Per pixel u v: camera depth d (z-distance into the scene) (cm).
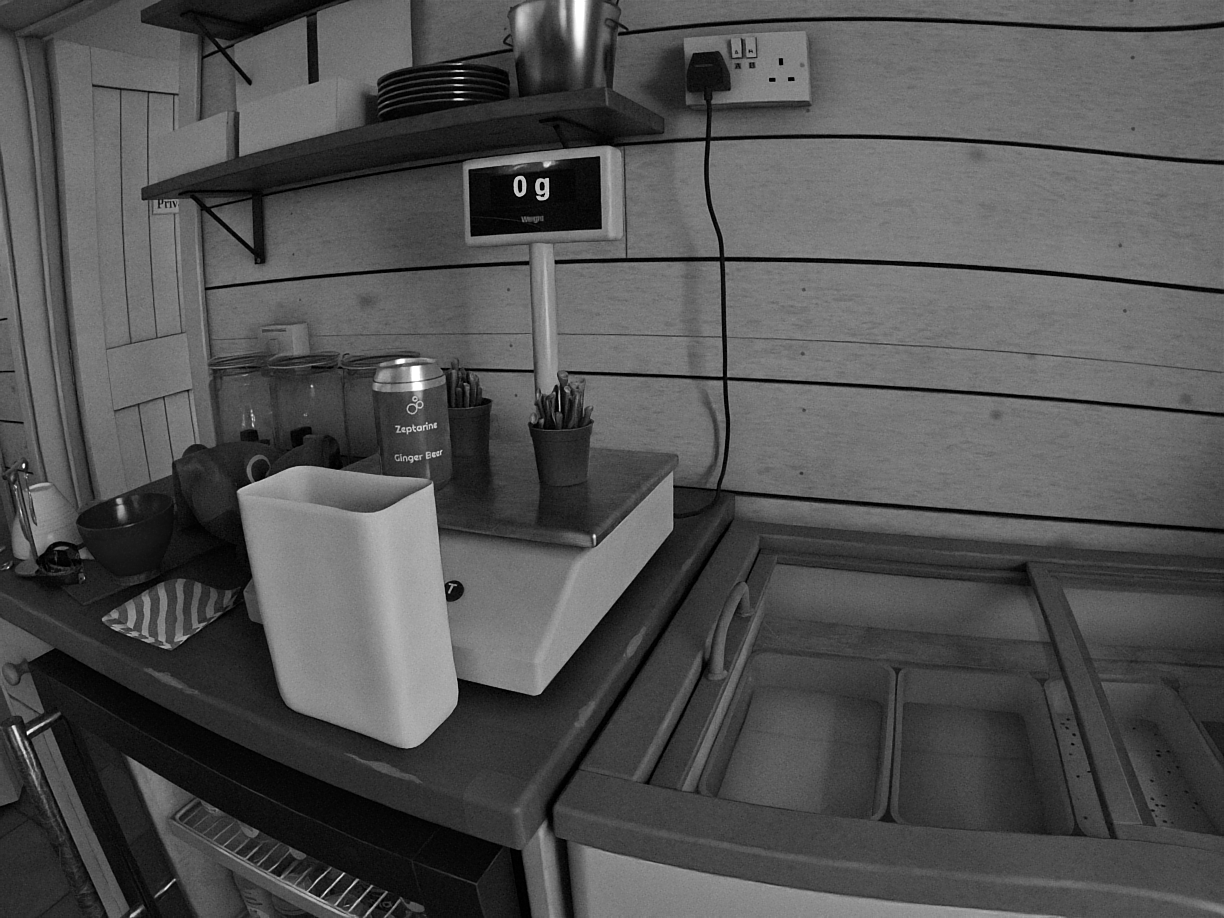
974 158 74.8
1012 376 79.8
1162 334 71.4
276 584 45.3
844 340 86.1
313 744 45.7
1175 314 70.1
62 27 139.6
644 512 68.8
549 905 45.6
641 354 95.6
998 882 33.7
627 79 86.5
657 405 96.7
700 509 86.8
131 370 185.7
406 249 104.0
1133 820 36.1
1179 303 69.6
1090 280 73.3
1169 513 75.8
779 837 39.5
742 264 88.0
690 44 79.0
